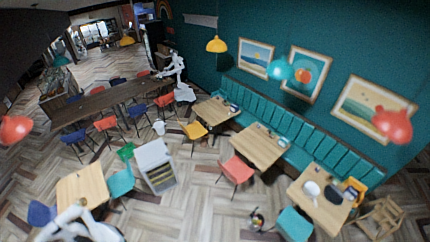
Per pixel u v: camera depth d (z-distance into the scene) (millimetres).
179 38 5024
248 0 2454
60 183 2016
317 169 1988
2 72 1044
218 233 2157
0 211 2212
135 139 3679
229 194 2608
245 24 2750
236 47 3202
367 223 1943
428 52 915
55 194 2608
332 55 1800
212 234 2151
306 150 2588
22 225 2094
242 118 3372
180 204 2517
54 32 3394
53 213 1933
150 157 2231
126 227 2237
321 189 1807
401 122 825
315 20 1779
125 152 3371
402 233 1665
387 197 1584
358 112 1774
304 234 1667
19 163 3156
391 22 1115
